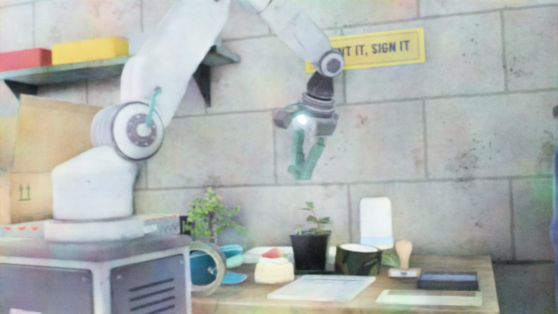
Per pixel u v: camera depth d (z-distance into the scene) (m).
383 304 0.982
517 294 1.465
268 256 1.227
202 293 1.101
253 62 1.701
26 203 1.388
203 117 1.749
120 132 0.754
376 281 1.192
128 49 1.724
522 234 1.464
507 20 1.481
